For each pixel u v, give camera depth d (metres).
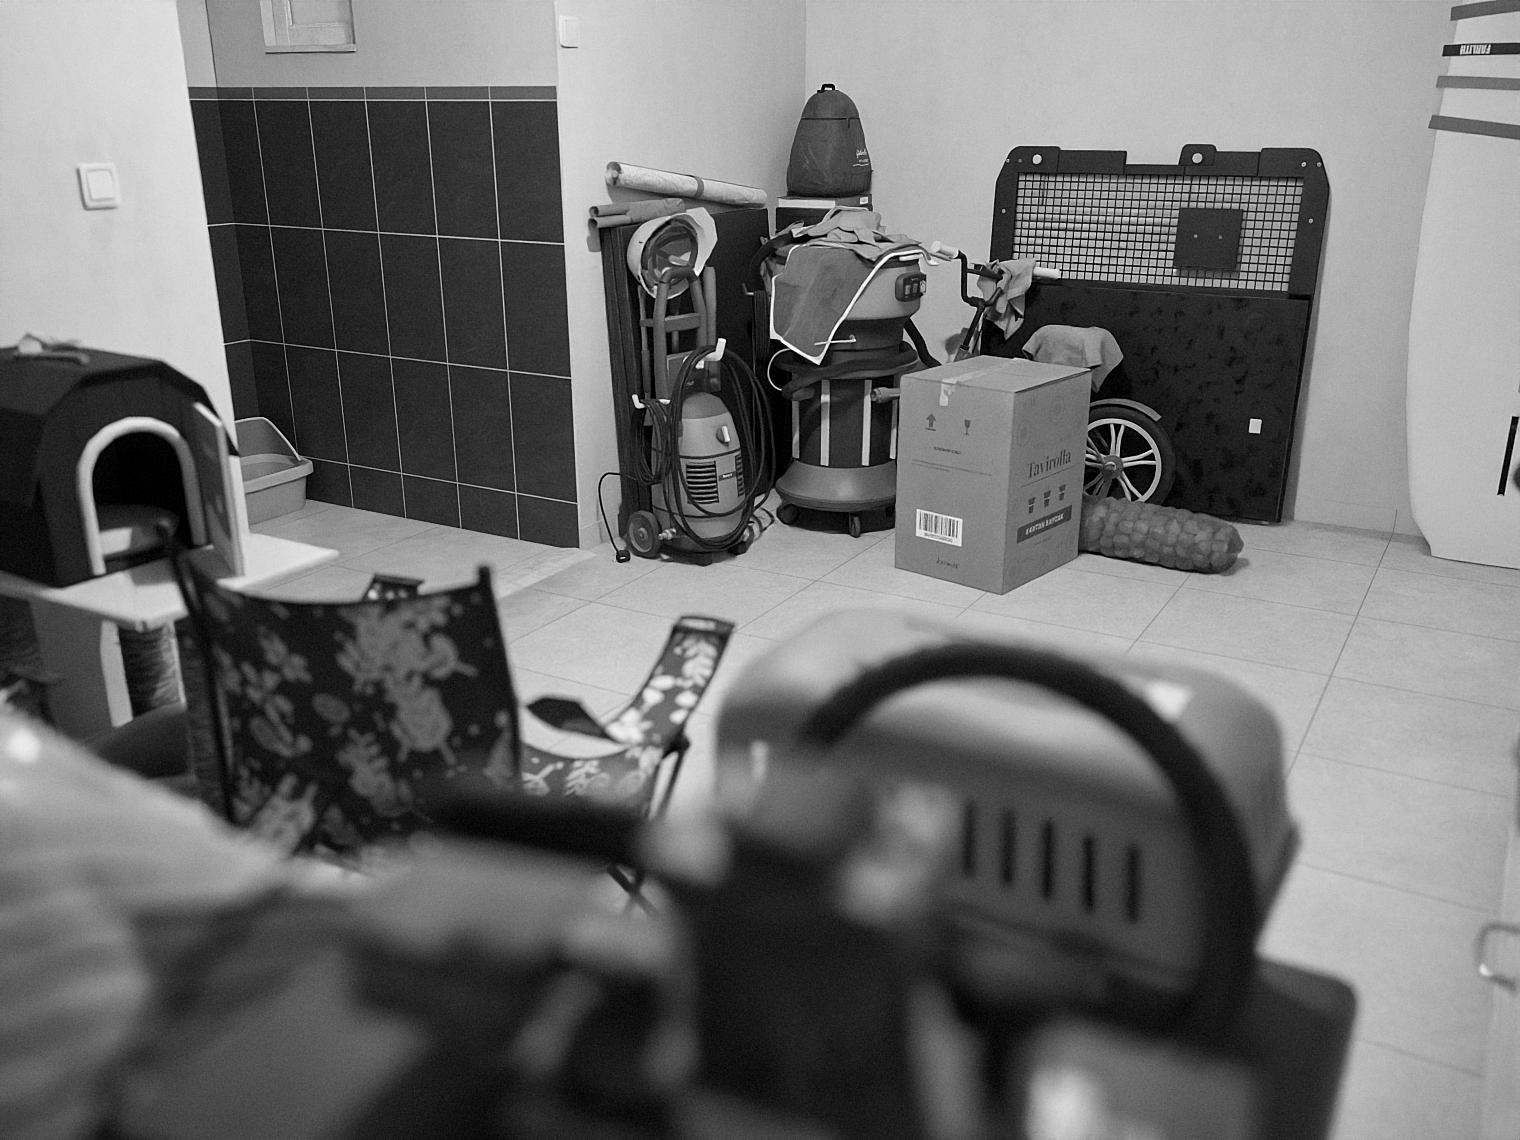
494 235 4.099
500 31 3.883
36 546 2.301
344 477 4.739
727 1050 0.420
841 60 4.949
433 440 4.473
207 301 2.937
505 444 4.320
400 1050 0.515
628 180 4.072
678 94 4.344
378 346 4.475
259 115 4.441
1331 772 2.867
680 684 1.961
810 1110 0.418
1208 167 4.396
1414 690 3.267
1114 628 3.654
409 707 1.647
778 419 4.971
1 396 2.295
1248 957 0.976
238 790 1.834
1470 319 4.000
